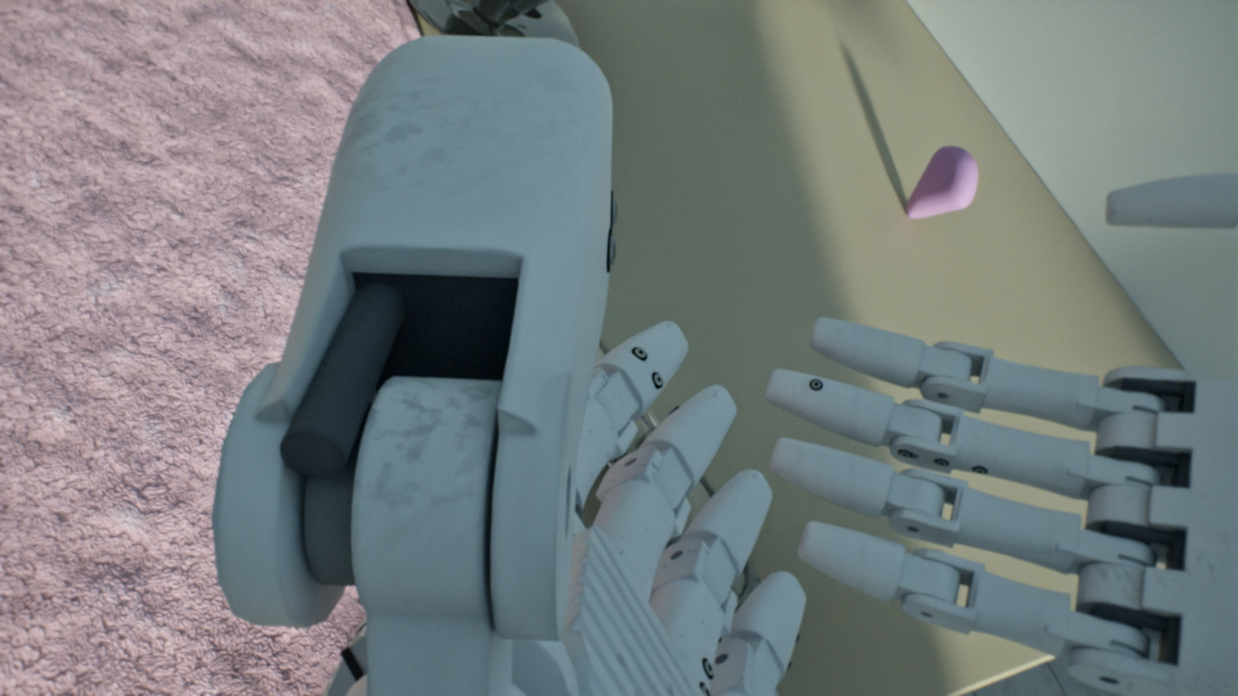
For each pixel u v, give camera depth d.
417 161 0.052
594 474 0.139
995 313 0.540
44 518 0.176
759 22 0.613
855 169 0.550
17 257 0.205
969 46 0.853
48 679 0.161
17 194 0.215
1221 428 0.193
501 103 0.056
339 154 0.056
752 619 0.171
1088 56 0.763
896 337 0.232
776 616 0.173
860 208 0.518
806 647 0.280
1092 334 0.619
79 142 0.234
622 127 0.413
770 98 0.540
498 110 0.055
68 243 0.215
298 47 0.308
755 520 0.183
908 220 0.550
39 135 0.228
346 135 0.056
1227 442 0.190
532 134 0.054
